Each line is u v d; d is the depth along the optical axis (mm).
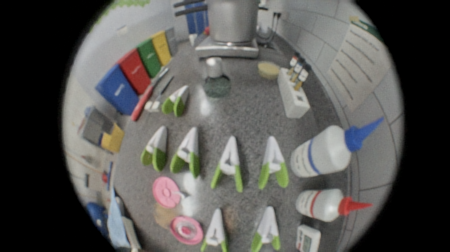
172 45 2062
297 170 175
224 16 245
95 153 617
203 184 182
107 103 947
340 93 163
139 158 194
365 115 88
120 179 151
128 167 176
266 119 257
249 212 154
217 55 388
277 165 164
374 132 62
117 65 727
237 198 170
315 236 63
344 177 111
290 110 238
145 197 147
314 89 256
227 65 375
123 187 142
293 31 334
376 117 57
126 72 990
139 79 1366
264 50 471
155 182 165
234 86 312
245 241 117
